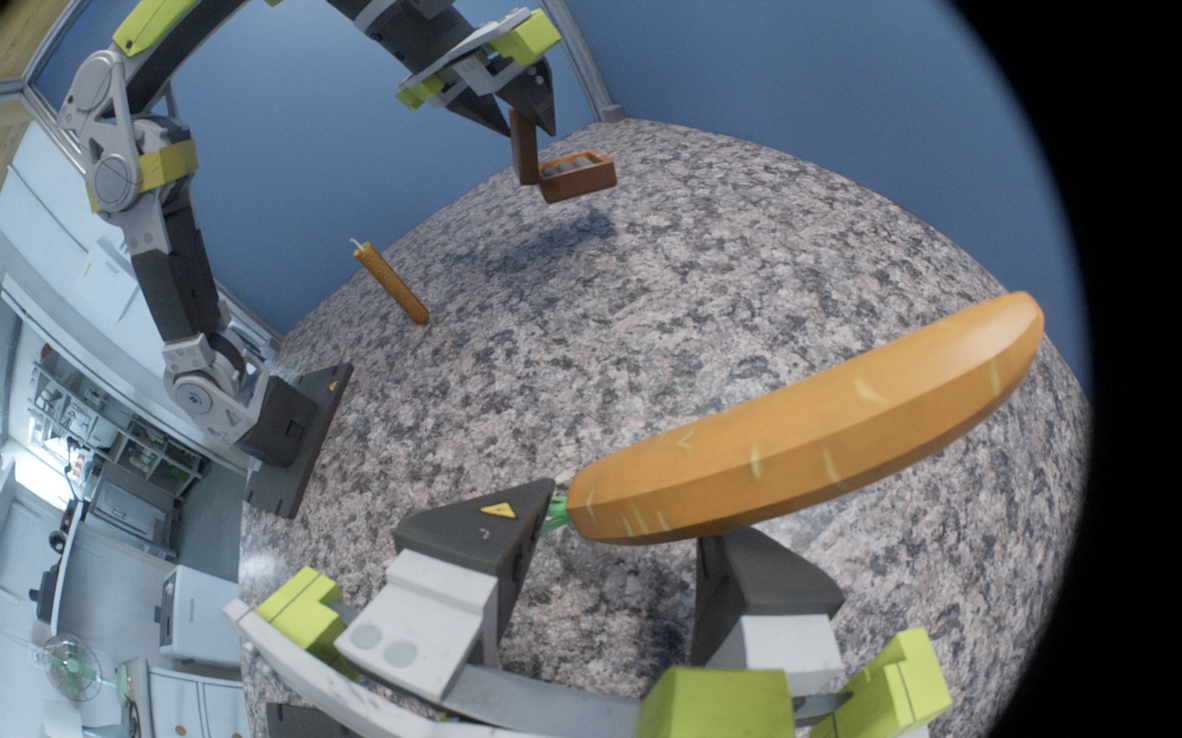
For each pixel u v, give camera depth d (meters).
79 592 0.524
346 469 0.289
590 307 0.252
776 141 0.229
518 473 0.207
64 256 0.789
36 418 1.413
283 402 0.318
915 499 0.073
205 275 0.229
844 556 0.089
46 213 0.589
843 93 0.109
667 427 0.175
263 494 0.324
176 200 0.181
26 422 1.499
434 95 0.186
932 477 0.069
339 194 0.469
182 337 0.213
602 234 0.294
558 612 0.150
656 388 0.191
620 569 0.148
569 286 0.276
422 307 0.348
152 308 0.187
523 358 0.257
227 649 0.794
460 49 0.136
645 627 0.126
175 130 0.133
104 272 0.919
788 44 0.120
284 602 0.069
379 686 0.163
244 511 0.346
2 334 0.892
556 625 0.146
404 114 0.414
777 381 0.150
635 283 0.242
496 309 0.306
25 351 1.235
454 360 0.295
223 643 0.798
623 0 0.230
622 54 0.325
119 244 0.911
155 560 0.935
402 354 0.341
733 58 0.190
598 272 0.268
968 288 0.067
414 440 0.267
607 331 0.232
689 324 0.200
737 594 0.051
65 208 0.666
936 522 0.058
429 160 0.476
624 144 0.386
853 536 0.090
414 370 0.316
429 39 0.137
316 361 0.446
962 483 0.052
